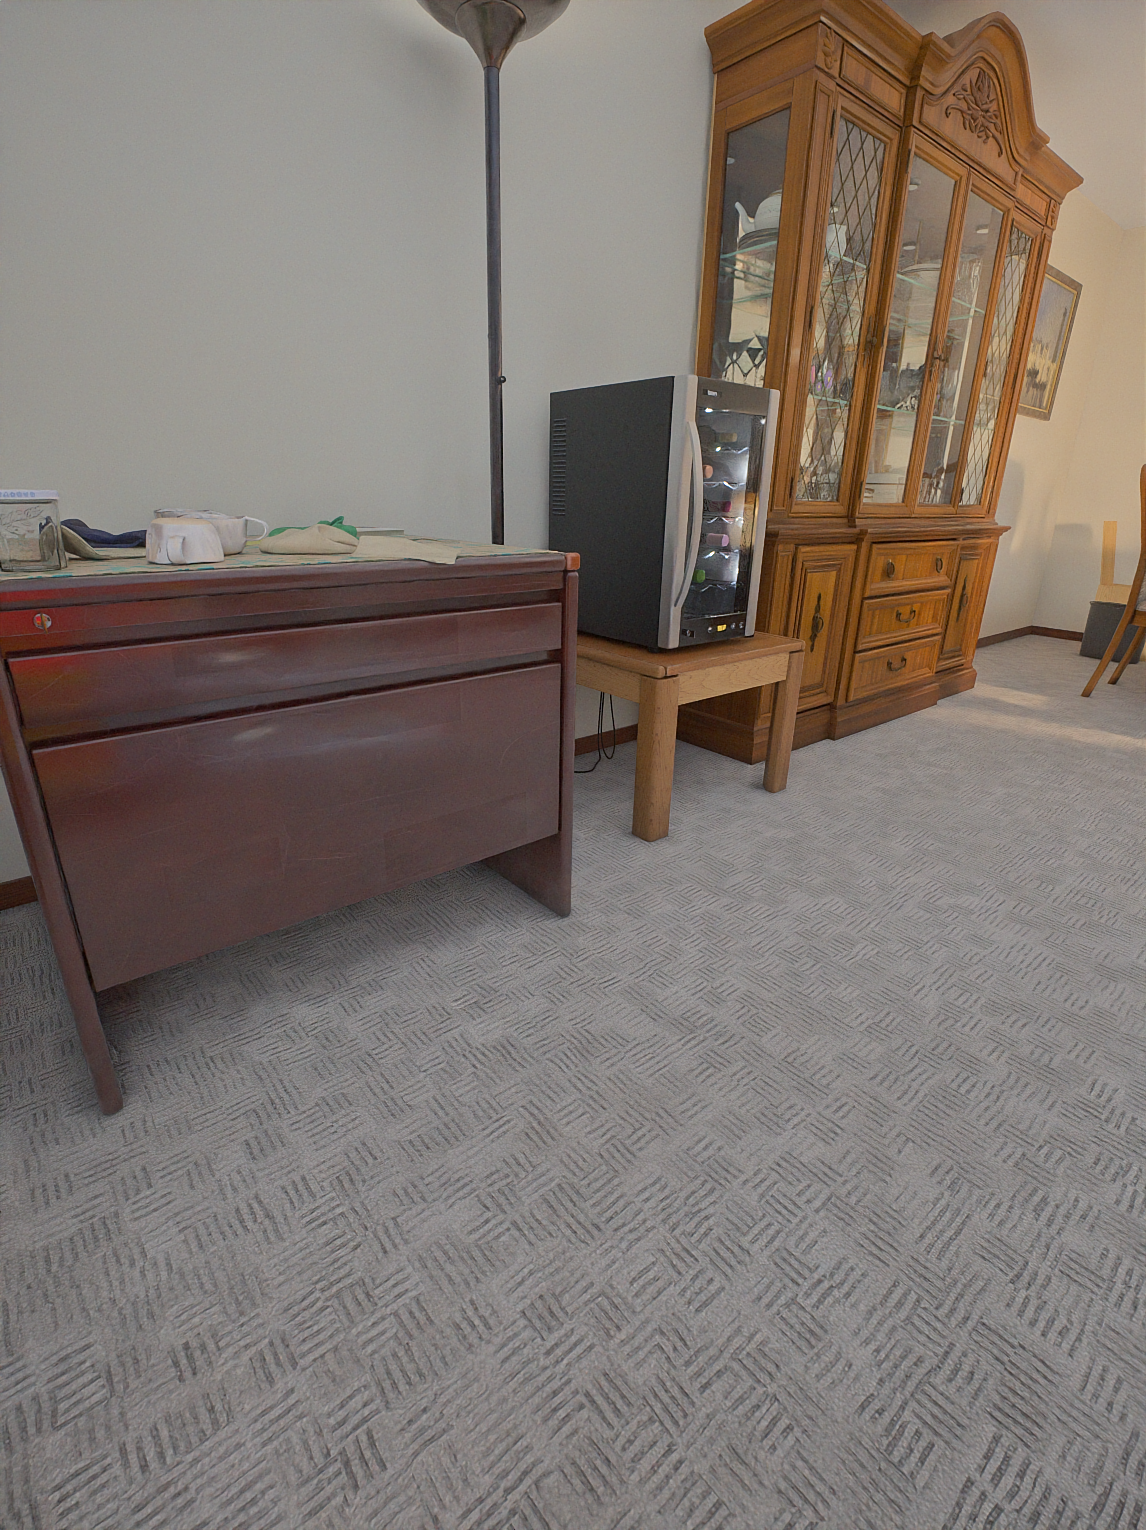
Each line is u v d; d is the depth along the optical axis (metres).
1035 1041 1.216
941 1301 0.814
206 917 1.050
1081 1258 0.861
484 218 1.769
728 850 1.861
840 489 2.453
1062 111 2.940
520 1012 1.266
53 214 1.269
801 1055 1.179
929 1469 0.667
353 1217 0.899
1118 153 3.273
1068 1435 0.692
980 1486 0.655
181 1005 1.262
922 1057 1.178
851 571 2.520
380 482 1.798
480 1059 1.158
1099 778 2.401
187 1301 0.798
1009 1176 0.969
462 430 1.897
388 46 1.525
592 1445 0.683
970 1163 0.988
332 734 1.094
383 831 1.203
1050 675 3.841
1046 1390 0.729
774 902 1.626
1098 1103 1.090
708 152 2.137
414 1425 0.695
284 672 1.020
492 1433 0.690
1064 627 4.889
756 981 1.359
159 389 1.449
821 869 1.775
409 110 1.589
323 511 1.730
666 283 2.179
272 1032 1.205
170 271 1.403
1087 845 1.924
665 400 1.657
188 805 0.988
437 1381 0.731
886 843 1.915
